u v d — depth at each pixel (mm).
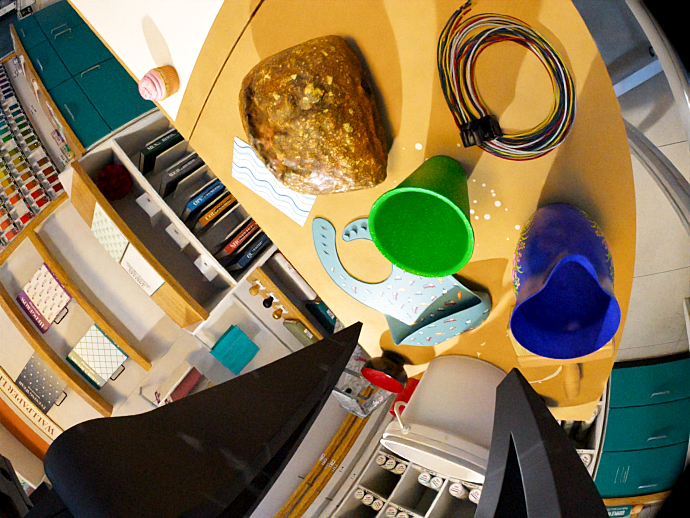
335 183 239
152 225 1500
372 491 1381
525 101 129
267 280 1796
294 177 244
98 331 1297
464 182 187
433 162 199
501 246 236
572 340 133
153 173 1652
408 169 252
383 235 215
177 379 1423
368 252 384
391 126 228
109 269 1464
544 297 182
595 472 400
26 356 1037
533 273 138
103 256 1448
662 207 252
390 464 1421
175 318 1614
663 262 309
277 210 444
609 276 91
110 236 1272
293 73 178
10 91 902
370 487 1486
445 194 152
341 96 181
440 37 136
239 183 451
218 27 229
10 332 990
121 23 276
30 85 1008
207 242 1879
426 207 240
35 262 1160
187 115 390
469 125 165
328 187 248
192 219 1833
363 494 1336
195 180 1786
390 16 145
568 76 84
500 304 285
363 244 378
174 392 1507
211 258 1497
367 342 599
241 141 367
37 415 981
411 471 1313
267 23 203
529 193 179
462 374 376
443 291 338
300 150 214
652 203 294
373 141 213
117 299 1473
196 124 396
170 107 397
